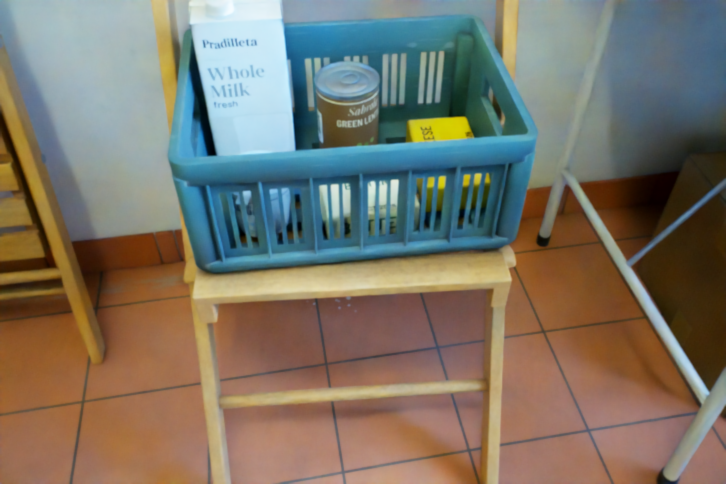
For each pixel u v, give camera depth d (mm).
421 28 782
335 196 707
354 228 673
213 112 720
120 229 1250
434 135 786
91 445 1051
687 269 1155
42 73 1012
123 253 1281
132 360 1162
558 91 1215
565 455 1050
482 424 989
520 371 1157
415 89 840
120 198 1200
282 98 721
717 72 1255
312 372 1149
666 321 1240
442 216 678
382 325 1222
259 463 1032
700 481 1025
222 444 931
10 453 1041
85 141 1106
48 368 1149
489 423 950
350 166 607
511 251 757
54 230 1004
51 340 1190
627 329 1226
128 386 1125
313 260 688
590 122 1282
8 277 1049
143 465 1028
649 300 1003
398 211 665
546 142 1296
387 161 609
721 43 1210
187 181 595
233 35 662
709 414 879
